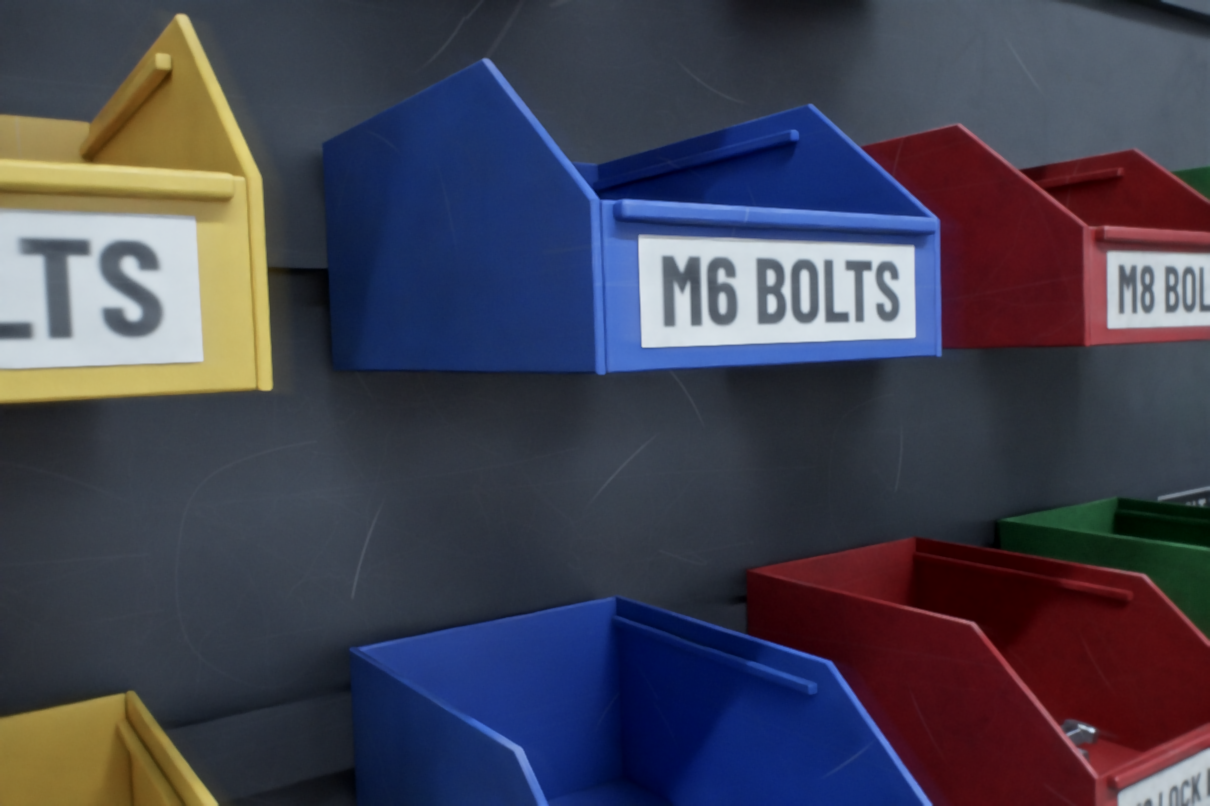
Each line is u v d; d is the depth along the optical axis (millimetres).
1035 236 369
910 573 573
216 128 215
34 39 347
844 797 355
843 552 543
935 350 313
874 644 443
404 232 331
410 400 423
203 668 379
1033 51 655
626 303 249
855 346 293
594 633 456
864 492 574
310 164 399
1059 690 508
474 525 440
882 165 424
